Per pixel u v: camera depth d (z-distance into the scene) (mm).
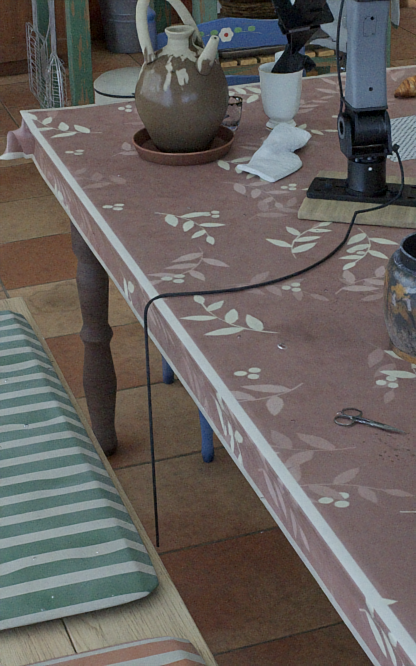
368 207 2185
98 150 2499
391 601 1307
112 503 1944
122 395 3196
